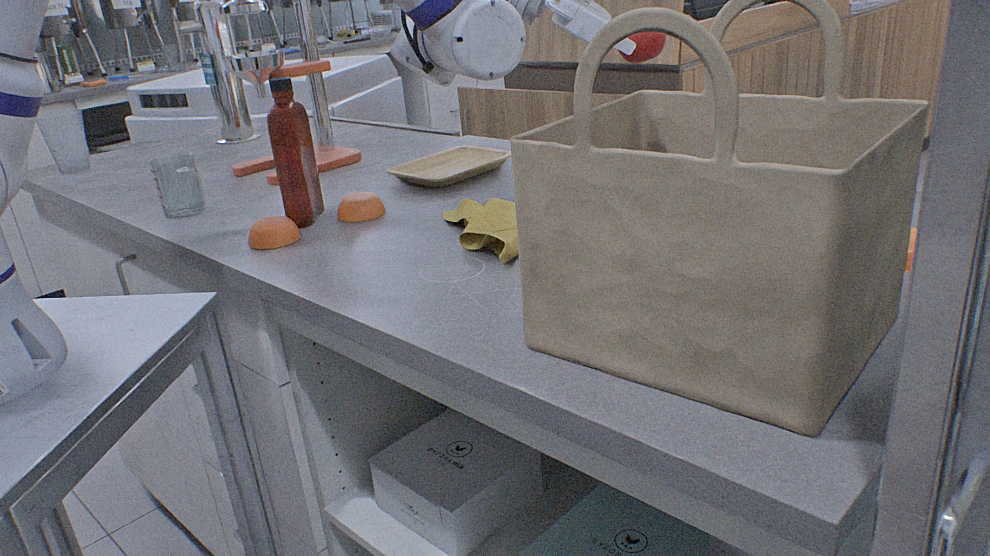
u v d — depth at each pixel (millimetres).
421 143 1560
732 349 554
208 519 1554
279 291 898
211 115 2316
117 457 2180
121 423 778
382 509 1111
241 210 1216
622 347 623
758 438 543
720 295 544
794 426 541
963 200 362
